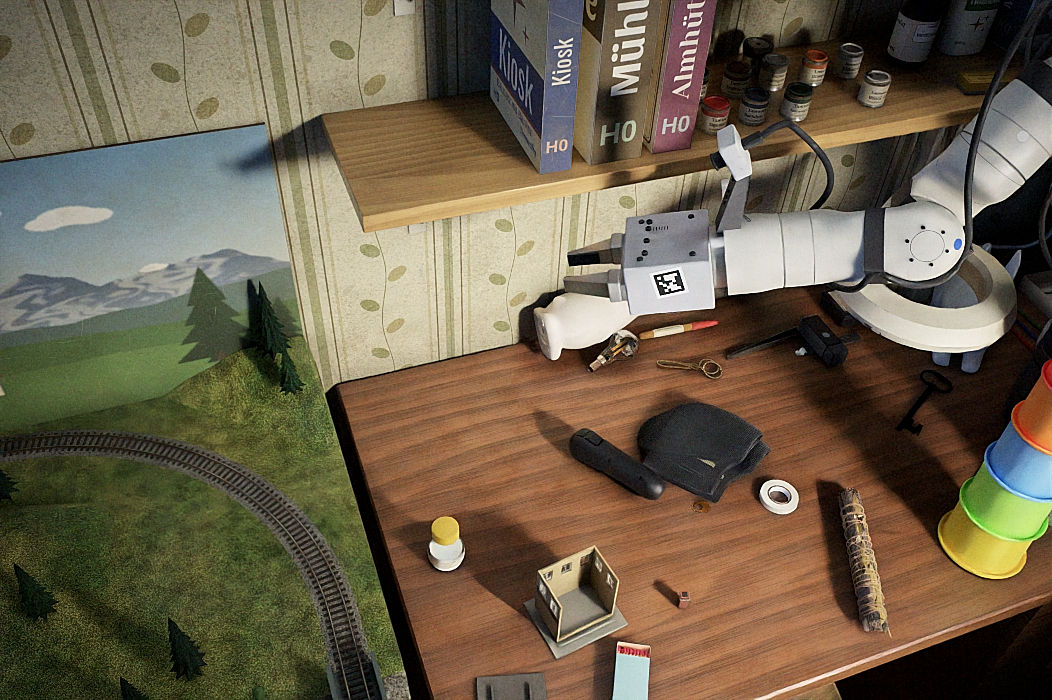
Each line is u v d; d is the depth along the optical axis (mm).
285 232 1093
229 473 1099
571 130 914
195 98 948
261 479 1095
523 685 973
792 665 1004
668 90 923
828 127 1026
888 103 1070
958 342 958
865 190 1404
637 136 948
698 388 1302
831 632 1034
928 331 957
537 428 1237
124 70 905
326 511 1067
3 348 1058
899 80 1112
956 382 1329
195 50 916
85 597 967
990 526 1052
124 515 1053
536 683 975
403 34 980
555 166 937
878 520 1148
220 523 1050
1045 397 944
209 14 898
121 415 1161
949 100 1081
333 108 1009
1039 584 1089
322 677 922
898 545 1122
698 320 1406
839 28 1179
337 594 988
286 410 1157
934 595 1073
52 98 899
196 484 1088
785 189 1342
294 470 1108
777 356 1355
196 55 919
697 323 1383
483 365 1319
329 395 1297
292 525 1049
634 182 965
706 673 993
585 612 1038
